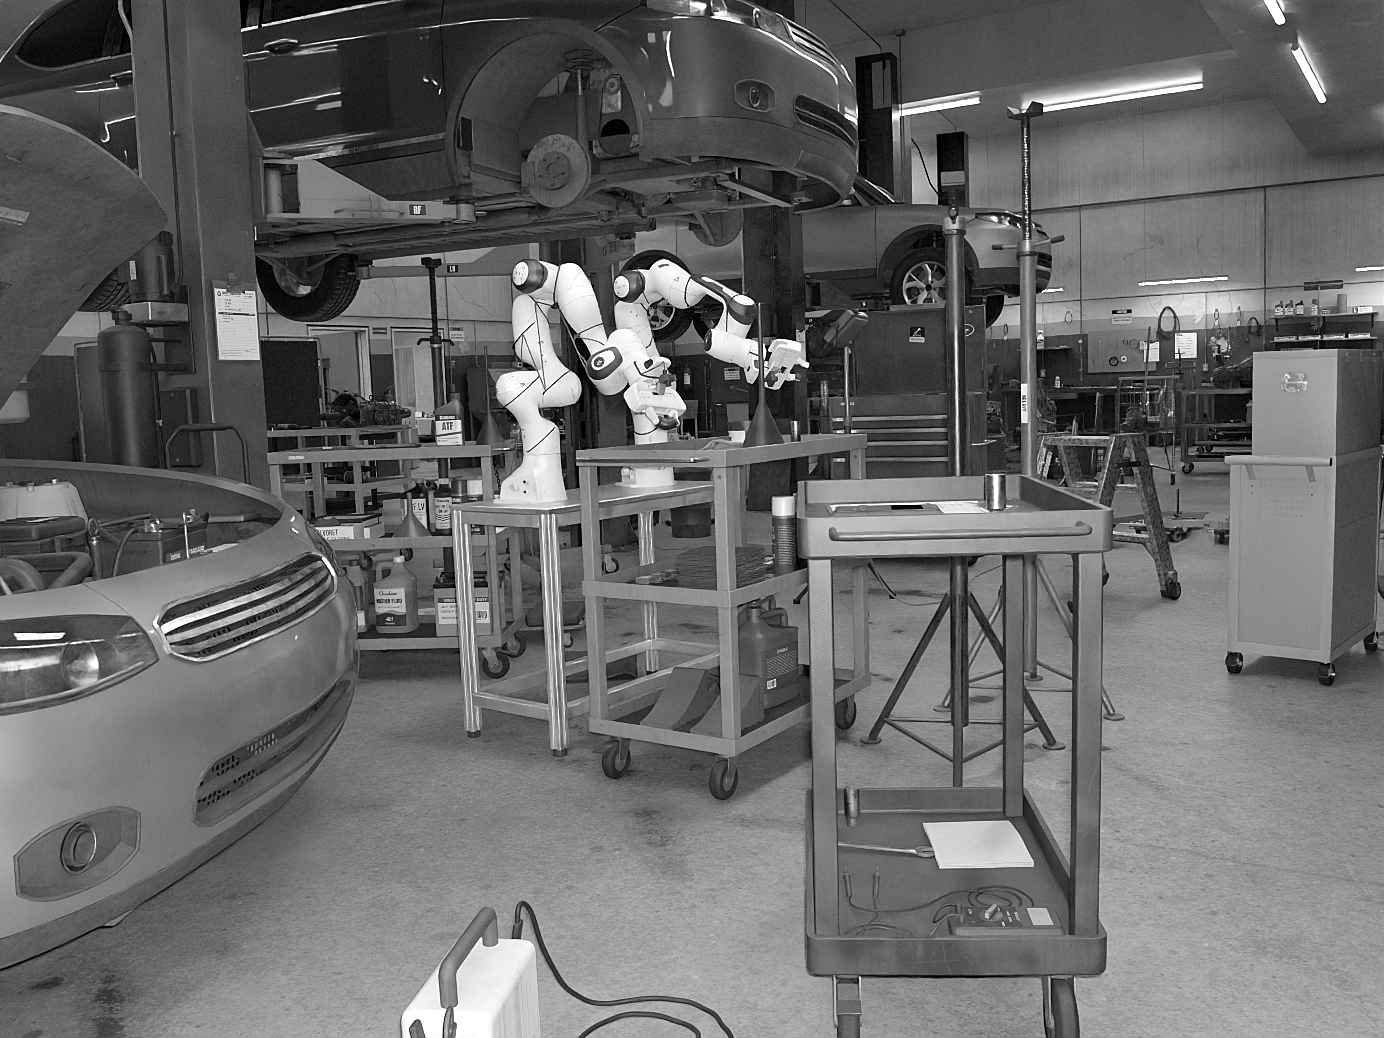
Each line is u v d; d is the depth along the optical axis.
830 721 1.681
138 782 1.808
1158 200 16.850
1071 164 17.485
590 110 5.107
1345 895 2.226
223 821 2.055
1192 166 16.532
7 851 1.631
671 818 2.811
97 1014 1.952
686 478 8.121
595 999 1.970
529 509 3.276
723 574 2.817
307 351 12.245
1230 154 16.230
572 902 2.358
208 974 2.090
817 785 1.694
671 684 3.228
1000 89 12.127
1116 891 2.303
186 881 2.513
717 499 2.802
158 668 1.887
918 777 3.035
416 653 4.757
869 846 2.143
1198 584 5.647
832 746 1.685
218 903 2.396
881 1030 1.839
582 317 3.353
